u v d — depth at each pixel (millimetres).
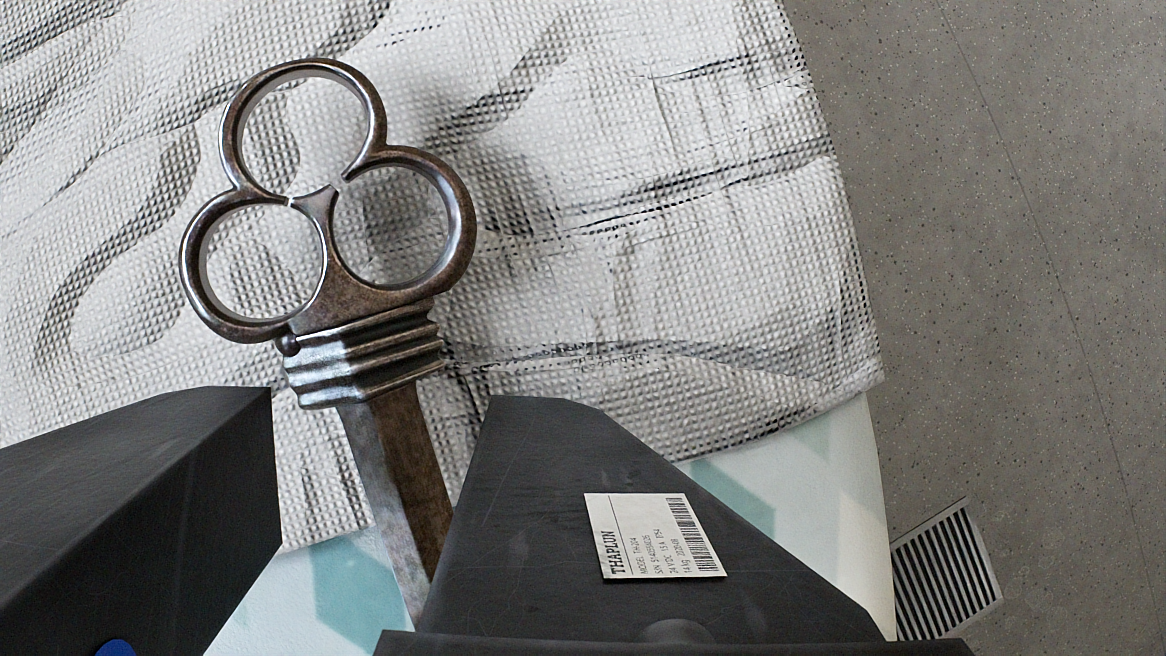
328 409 143
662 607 60
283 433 143
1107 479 1150
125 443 89
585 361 145
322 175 139
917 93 1077
